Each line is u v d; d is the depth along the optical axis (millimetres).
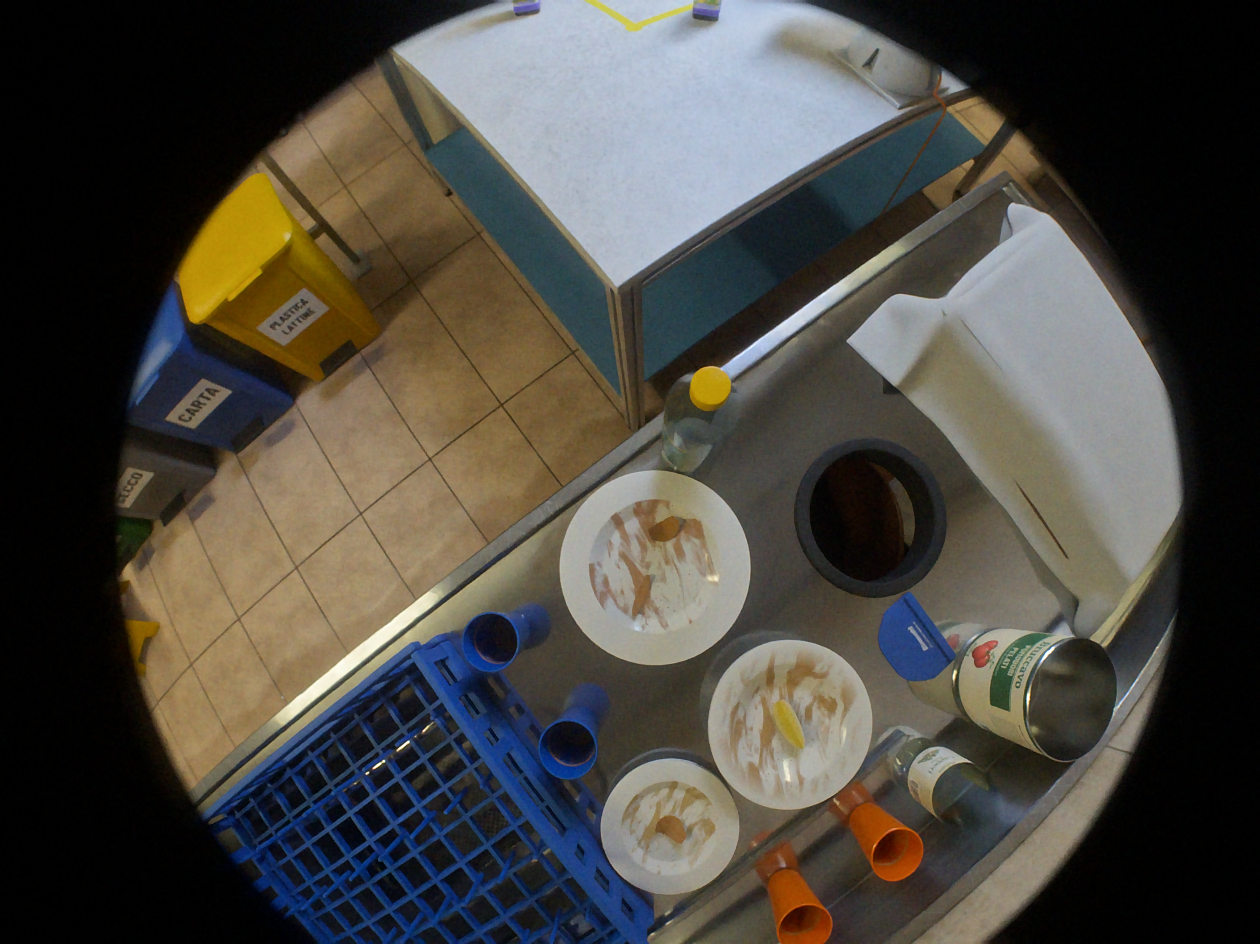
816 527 1404
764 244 1409
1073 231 1697
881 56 723
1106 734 508
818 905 526
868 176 1443
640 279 761
